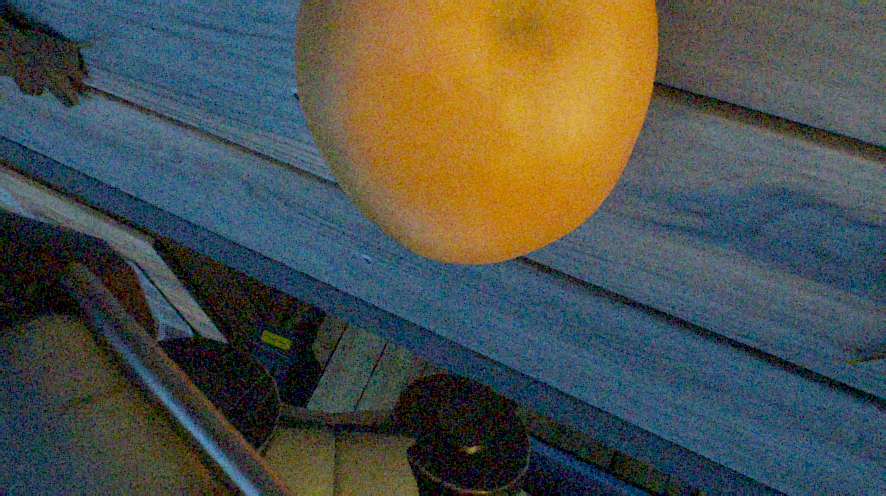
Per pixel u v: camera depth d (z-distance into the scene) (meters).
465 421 0.075
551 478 1.514
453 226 0.130
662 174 0.202
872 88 0.151
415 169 0.126
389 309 0.376
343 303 0.403
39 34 0.327
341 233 0.335
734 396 0.271
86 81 0.350
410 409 0.075
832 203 0.180
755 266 0.212
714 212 0.203
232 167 0.340
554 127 0.124
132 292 0.052
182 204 0.411
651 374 0.290
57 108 0.395
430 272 0.320
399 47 0.119
